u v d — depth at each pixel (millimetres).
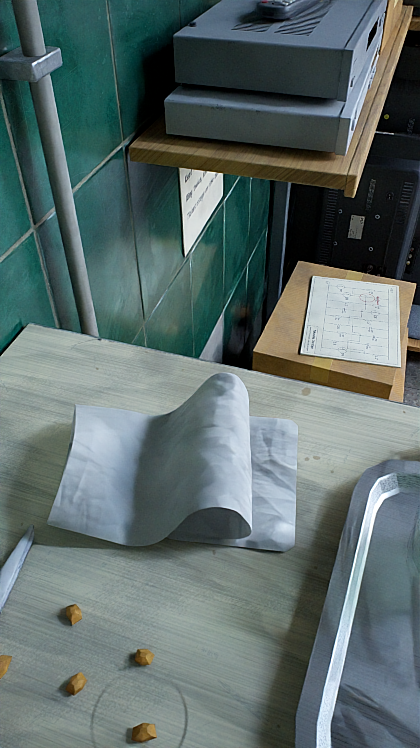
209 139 693
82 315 620
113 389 494
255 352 1278
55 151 498
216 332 1317
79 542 390
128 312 801
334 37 636
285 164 641
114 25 605
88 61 572
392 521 394
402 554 377
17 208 513
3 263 511
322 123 629
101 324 727
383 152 1485
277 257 1663
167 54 745
